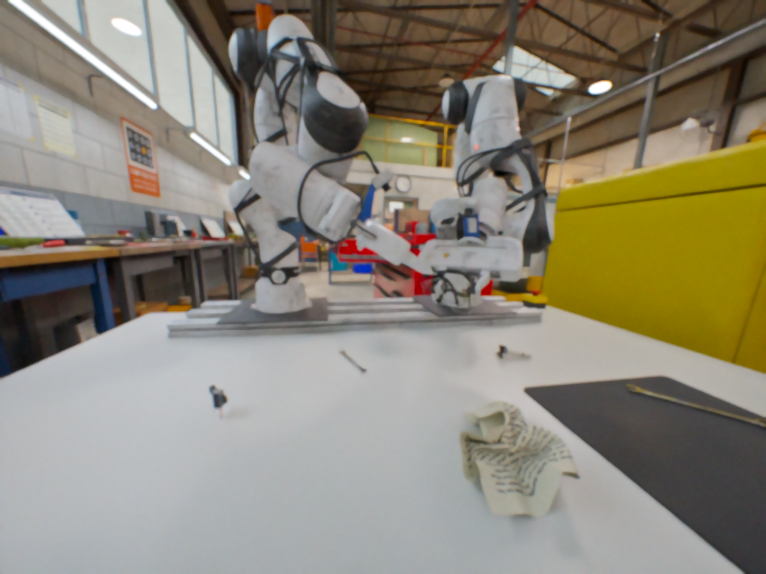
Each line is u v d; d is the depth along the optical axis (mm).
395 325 856
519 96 696
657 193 982
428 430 406
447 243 565
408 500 297
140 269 1621
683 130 6136
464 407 465
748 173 754
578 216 1331
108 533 255
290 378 539
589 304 1253
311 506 286
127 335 728
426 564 239
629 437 400
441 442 383
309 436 386
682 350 756
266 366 585
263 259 812
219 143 4720
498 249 512
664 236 956
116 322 1944
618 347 762
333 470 331
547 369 615
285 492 301
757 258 748
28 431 377
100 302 1336
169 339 711
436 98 10370
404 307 964
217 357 619
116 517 269
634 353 723
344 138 396
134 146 2386
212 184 4054
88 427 389
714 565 245
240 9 5126
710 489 318
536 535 266
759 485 326
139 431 384
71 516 269
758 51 4973
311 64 415
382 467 338
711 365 665
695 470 345
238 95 5570
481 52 8076
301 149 440
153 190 2645
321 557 241
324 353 659
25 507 276
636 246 1051
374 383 531
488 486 288
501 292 4611
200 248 2390
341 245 1702
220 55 4847
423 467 340
